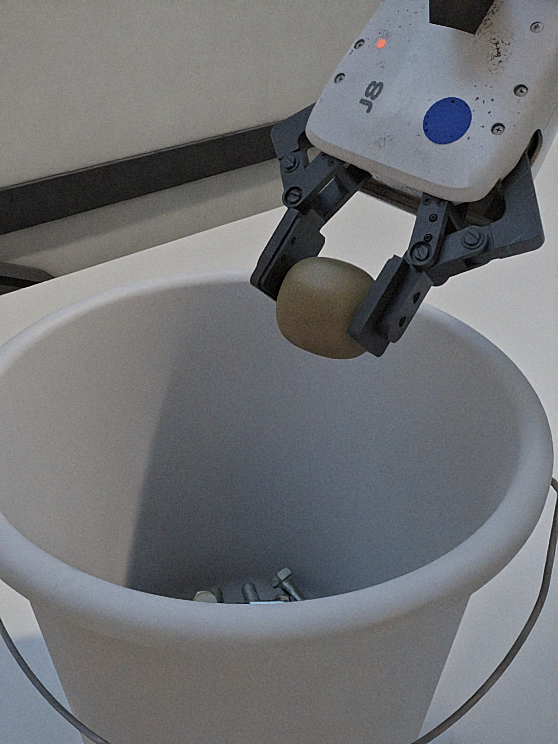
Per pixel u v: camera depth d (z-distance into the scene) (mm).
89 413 477
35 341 426
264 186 1732
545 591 341
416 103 320
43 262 1390
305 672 303
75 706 391
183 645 262
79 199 1379
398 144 322
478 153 305
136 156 1435
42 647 573
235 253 1206
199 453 551
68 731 516
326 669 306
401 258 314
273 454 560
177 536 575
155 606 265
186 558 590
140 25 1342
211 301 500
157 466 538
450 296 1091
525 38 306
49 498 450
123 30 1322
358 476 540
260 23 1536
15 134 1255
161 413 521
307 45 1655
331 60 1728
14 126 1248
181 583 598
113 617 265
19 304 1044
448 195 311
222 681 303
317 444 547
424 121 317
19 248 1343
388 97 328
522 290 1113
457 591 281
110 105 1362
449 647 385
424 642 335
